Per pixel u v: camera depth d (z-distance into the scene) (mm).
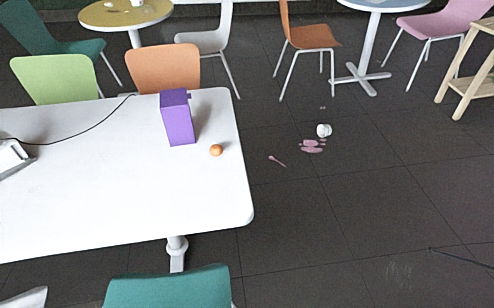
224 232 1799
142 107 1421
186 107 1106
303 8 4185
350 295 1519
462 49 2315
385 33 3649
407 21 2721
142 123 1334
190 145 1218
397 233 1753
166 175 1106
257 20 4110
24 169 1158
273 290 1551
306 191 1994
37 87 1810
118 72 3238
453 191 1950
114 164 1158
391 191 1969
